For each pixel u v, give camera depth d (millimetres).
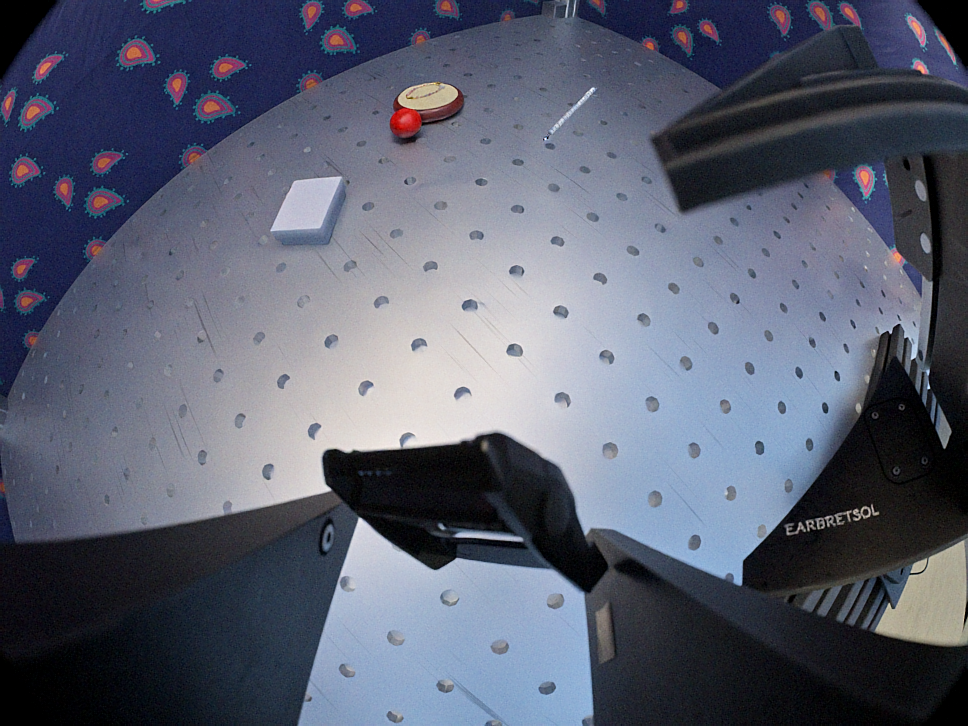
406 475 66
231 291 291
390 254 303
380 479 71
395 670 195
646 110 403
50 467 214
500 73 421
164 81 239
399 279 294
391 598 214
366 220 316
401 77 417
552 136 366
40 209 185
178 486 229
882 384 73
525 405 262
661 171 354
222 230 317
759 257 320
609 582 68
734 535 228
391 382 265
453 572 222
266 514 53
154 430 243
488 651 202
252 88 351
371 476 72
